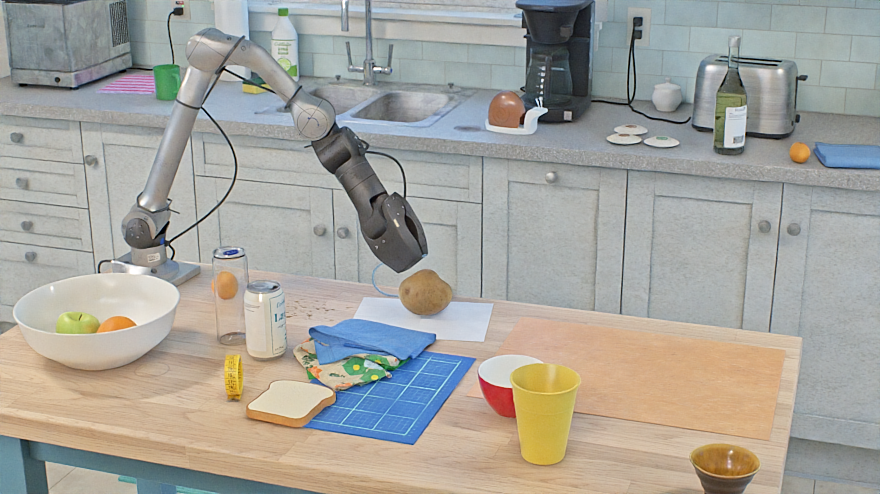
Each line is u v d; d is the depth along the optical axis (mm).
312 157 3553
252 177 3628
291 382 1913
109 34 4041
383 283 3612
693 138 3351
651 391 1915
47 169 3852
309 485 1716
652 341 2090
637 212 3289
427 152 3426
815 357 3270
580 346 2072
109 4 4021
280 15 3955
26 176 3896
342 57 4049
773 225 3184
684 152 3220
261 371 1987
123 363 1990
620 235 3325
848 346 3232
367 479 1681
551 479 1671
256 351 2011
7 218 3974
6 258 4018
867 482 3397
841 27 3529
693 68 3700
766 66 3310
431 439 1776
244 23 4000
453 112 3632
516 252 3446
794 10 3555
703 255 3278
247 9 4019
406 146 3396
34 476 2143
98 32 3981
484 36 3862
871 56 3529
